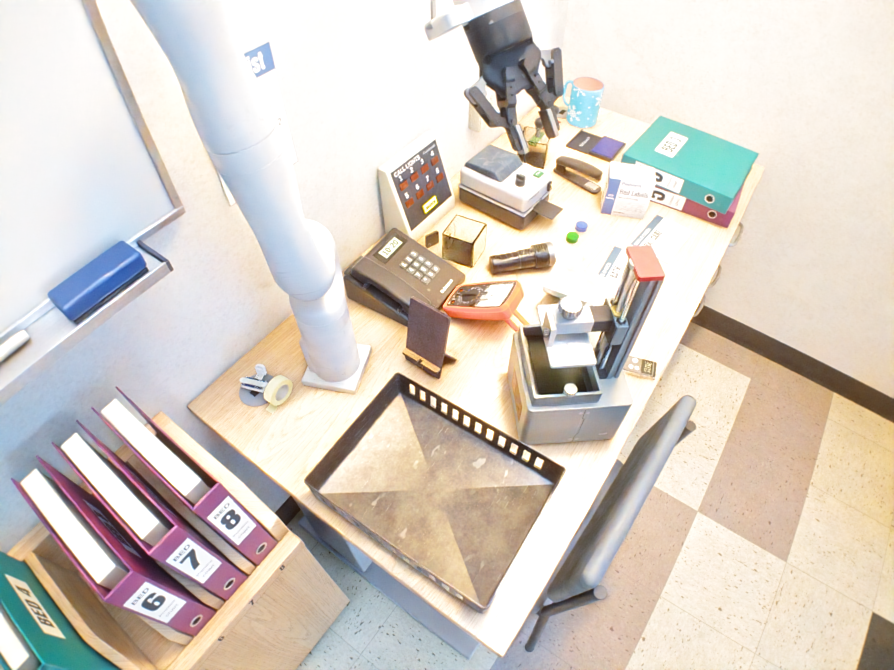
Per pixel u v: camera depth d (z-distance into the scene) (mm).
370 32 928
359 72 956
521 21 574
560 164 1392
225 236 880
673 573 1460
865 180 1329
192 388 981
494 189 1233
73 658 610
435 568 789
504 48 580
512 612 752
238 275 948
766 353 1924
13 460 713
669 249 1228
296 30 794
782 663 1290
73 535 636
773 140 1425
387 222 1235
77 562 615
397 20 969
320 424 950
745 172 1265
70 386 750
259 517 853
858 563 1443
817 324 1714
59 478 702
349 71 934
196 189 787
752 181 1408
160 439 909
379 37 953
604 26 1503
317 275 745
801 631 1338
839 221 1449
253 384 982
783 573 1443
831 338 1712
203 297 901
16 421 694
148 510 665
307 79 863
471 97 614
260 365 1001
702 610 1392
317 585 1088
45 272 629
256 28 734
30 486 677
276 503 1471
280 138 611
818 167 1392
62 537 634
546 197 1285
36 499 665
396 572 790
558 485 874
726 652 1320
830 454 1675
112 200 665
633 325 742
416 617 1368
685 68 1445
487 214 1316
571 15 1539
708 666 1301
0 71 478
